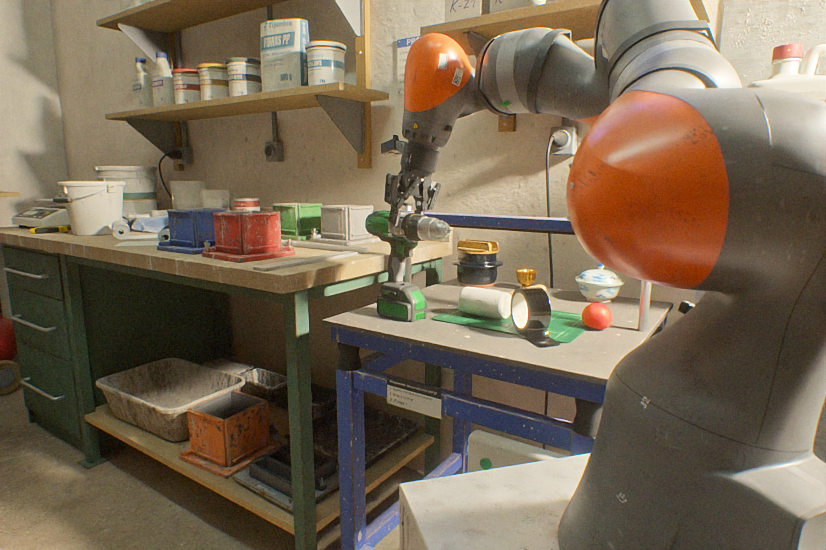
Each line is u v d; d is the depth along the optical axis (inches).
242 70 71.48
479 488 24.88
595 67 31.36
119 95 103.69
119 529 61.55
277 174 81.50
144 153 101.70
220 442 59.52
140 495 68.24
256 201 79.23
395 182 40.58
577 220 17.53
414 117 39.60
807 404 15.72
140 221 76.02
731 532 15.52
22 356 84.16
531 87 32.98
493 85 34.60
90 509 65.23
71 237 68.66
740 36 45.65
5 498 67.26
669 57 21.62
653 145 15.46
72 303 71.06
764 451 15.67
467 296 44.01
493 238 62.32
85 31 107.44
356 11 66.30
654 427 16.99
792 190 14.21
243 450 61.41
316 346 82.40
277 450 59.88
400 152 43.01
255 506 53.53
